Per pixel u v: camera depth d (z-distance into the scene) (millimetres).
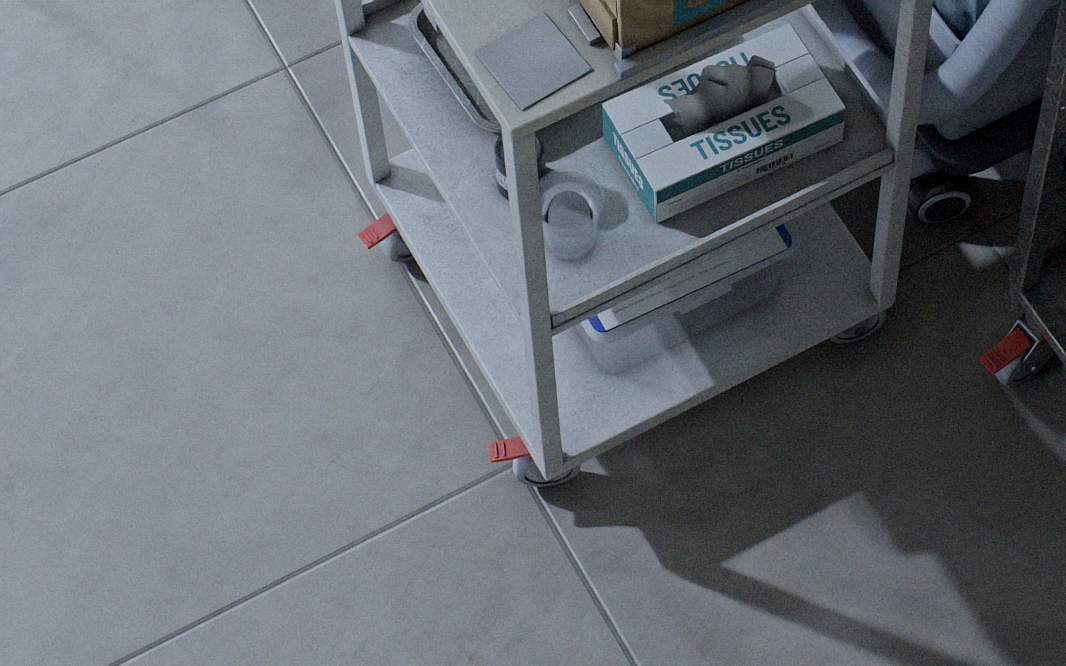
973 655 2838
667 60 2316
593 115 2720
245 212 3138
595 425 2842
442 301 2936
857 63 3007
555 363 2882
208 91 3232
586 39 2321
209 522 2919
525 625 2854
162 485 2943
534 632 2850
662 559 2897
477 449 2969
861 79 2722
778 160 2670
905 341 3047
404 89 2737
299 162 3177
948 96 2857
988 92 2979
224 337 3046
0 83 3237
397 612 2862
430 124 2713
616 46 2298
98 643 2841
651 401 2858
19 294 3075
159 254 3106
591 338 2770
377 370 3023
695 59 2759
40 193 3151
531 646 2841
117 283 3084
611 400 2858
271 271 3094
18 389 3008
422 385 3013
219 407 2996
